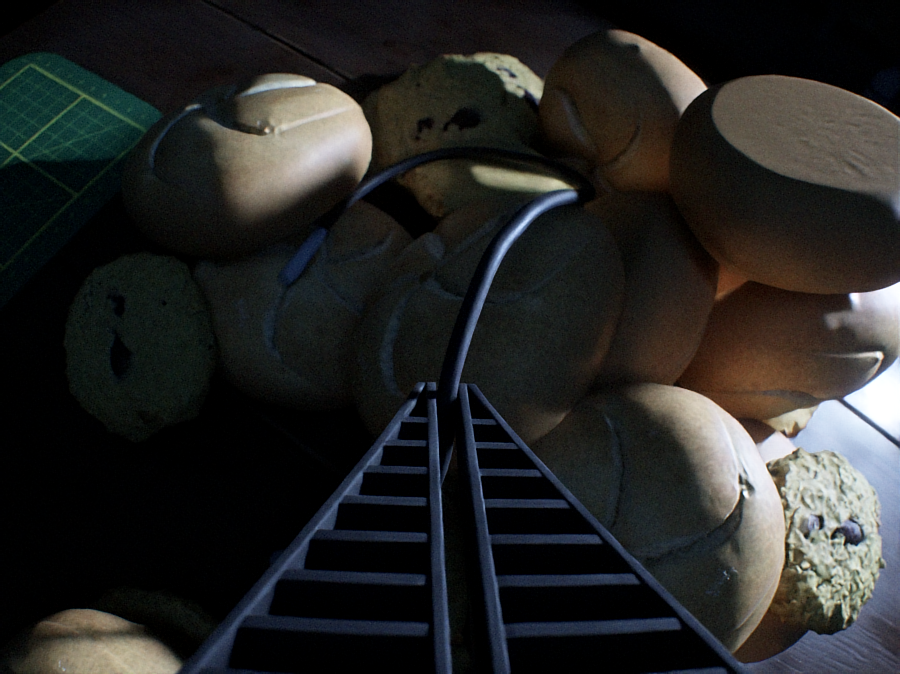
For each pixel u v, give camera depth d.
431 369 0.185
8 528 0.225
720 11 1.879
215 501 0.248
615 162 0.294
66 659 0.156
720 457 0.177
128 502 0.241
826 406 0.327
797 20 1.984
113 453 0.248
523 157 0.264
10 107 0.312
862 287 0.190
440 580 0.091
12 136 0.304
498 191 0.262
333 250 0.256
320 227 0.253
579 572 0.103
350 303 0.252
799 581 0.209
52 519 0.231
